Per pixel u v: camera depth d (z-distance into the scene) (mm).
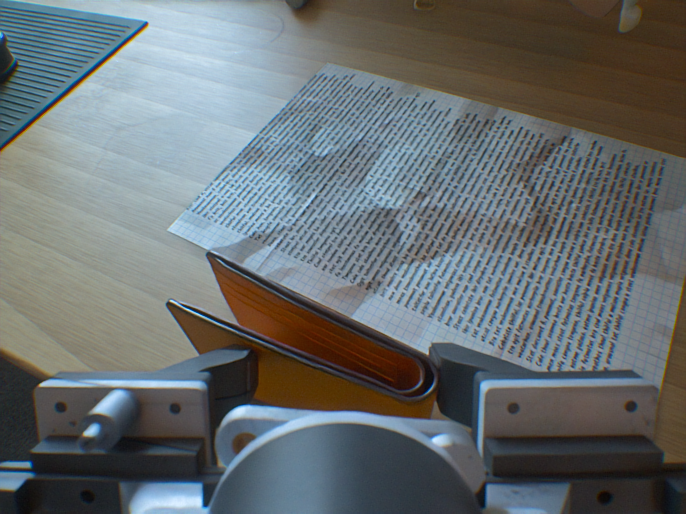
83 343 279
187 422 118
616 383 116
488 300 270
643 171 315
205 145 372
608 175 316
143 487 108
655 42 399
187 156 366
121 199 346
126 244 320
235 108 396
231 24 478
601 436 117
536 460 110
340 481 71
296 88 404
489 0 461
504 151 337
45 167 376
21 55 479
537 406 116
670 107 350
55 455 112
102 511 111
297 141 363
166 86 425
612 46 400
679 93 358
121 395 114
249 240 311
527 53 404
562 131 344
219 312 283
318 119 376
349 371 170
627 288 266
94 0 543
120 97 422
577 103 361
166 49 462
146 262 310
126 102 416
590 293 266
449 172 330
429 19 449
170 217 331
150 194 346
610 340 249
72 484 110
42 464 112
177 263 307
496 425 117
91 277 307
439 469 83
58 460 112
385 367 190
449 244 295
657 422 224
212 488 110
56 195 355
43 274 312
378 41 435
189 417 118
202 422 118
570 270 276
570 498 109
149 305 290
